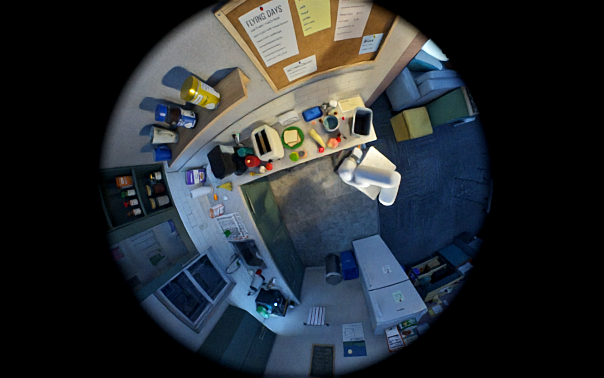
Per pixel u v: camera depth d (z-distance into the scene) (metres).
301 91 0.554
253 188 1.445
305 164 1.802
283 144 0.893
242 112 0.585
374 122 1.416
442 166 1.196
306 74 0.418
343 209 1.808
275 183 1.985
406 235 1.604
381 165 0.786
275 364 0.517
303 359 0.557
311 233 2.032
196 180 1.066
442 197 1.280
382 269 1.055
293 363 0.521
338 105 0.749
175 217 0.628
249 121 0.709
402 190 1.501
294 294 1.368
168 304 0.436
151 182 0.587
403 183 1.477
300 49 0.271
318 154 0.867
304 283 1.821
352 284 1.458
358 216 1.770
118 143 0.205
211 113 0.340
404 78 0.732
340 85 0.555
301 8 0.124
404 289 0.679
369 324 0.752
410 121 0.958
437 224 1.379
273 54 0.270
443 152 1.144
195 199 1.083
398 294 0.670
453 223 1.248
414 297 0.546
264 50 0.243
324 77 0.471
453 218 1.238
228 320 0.696
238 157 0.992
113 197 0.313
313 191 1.862
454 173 1.124
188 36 0.107
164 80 0.174
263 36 0.191
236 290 1.101
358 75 0.465
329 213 1.876
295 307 1.351
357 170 0.478
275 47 0.242
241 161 0.990
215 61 0.220
